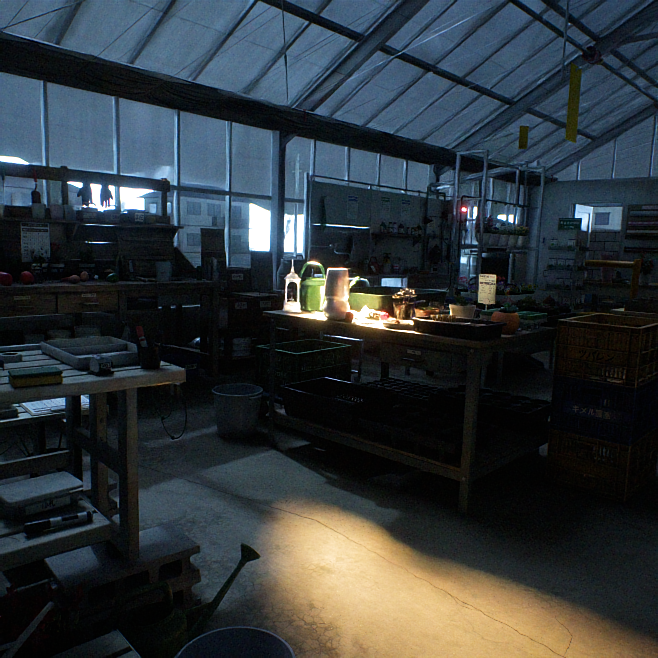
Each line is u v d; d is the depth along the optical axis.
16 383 1.423
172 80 4.796
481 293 3.120
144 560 1.748
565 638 1.776
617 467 2.756
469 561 2.199
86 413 2.087
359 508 2.615
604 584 2.075
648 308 4.041
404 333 2.664
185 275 5.255
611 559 2.247
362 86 6.374
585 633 1.803
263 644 1.387
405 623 1.823
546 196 10.621
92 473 1.835
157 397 4.363
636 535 2.447
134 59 4.917
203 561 2.140
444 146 8.483
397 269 7.630
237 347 5.291
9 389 1.413
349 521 2.488
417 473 2.942
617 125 9.688
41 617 1.119
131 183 5.140
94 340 1.985
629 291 7.743
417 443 2.691
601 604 1.955
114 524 1.779
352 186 7.224
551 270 6.868
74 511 1.301
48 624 1.375
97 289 4.167
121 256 4.948
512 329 2.679
